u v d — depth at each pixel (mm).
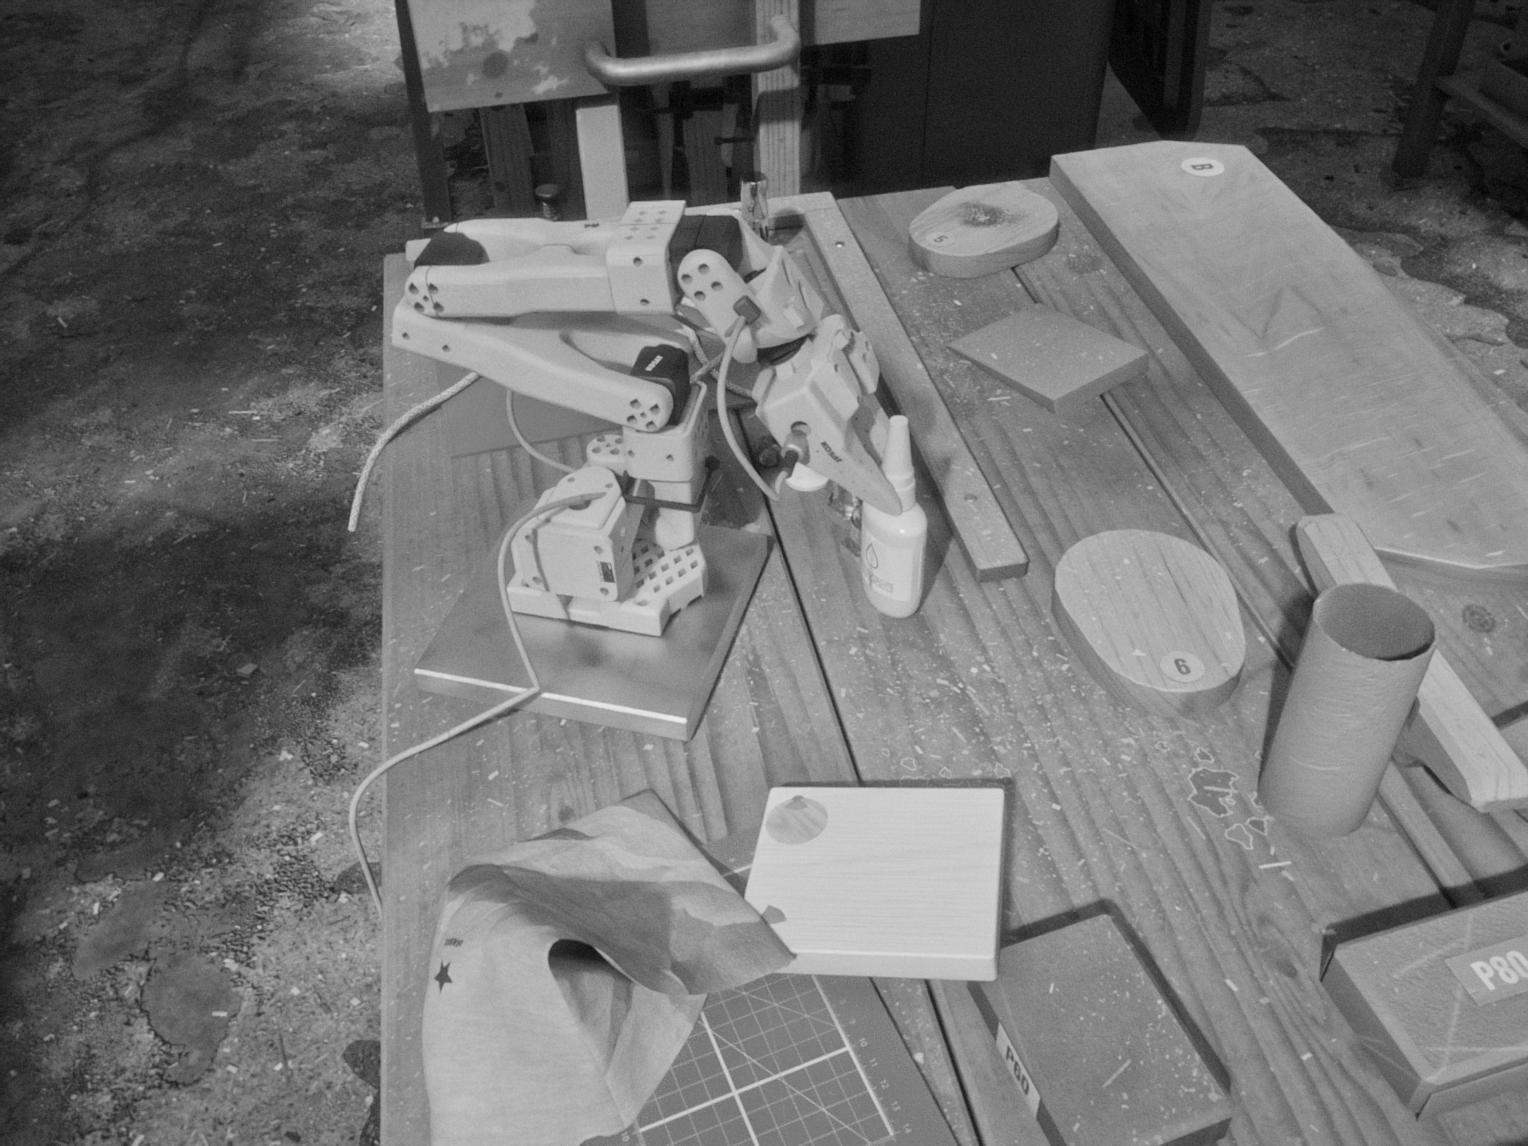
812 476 850
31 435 2416
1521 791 610
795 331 657
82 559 2160
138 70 3669
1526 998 547
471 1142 537
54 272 2853
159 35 3859
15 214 3055
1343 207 2918
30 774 1830
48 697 1936
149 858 1722
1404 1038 537
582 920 575
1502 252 2756
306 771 1822
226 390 2508
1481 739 629
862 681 729
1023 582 784
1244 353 916
